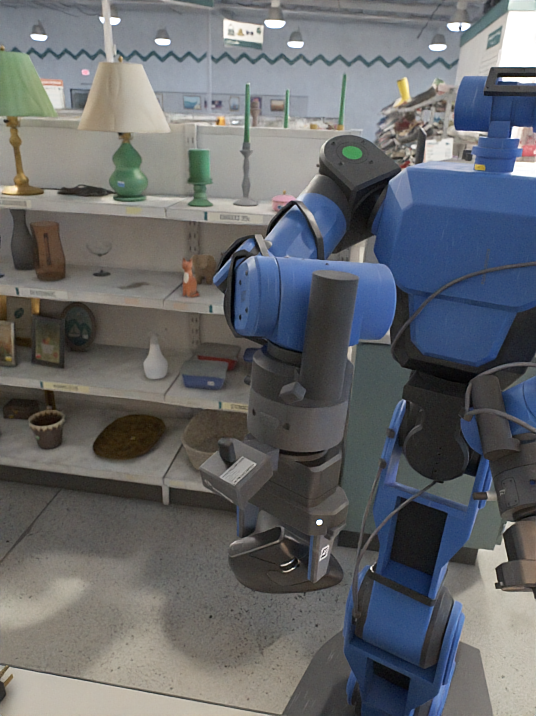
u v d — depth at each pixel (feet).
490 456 2.063
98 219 7.440
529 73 2.180
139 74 5.936
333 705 4.331
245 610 5.812
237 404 6.639
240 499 1.389
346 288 1.285
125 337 8.104
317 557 1.654
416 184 2.419
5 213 7.624
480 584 6.248
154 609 5.784
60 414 7.644
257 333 1.451
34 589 5.969
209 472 1.418
